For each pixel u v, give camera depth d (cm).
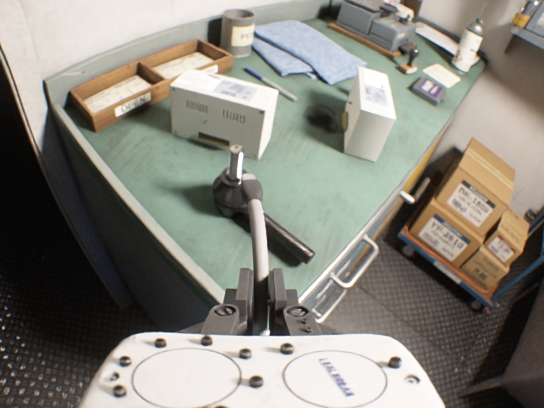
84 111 48.1
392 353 8.9
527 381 74.4
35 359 93.6
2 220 129.6
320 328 12.8
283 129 54.8
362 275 143.3
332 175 49.2
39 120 50.2
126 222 45.9
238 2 72.5
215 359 8.6
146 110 53.7
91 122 47.7
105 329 110.0
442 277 147.0
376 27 82.5
